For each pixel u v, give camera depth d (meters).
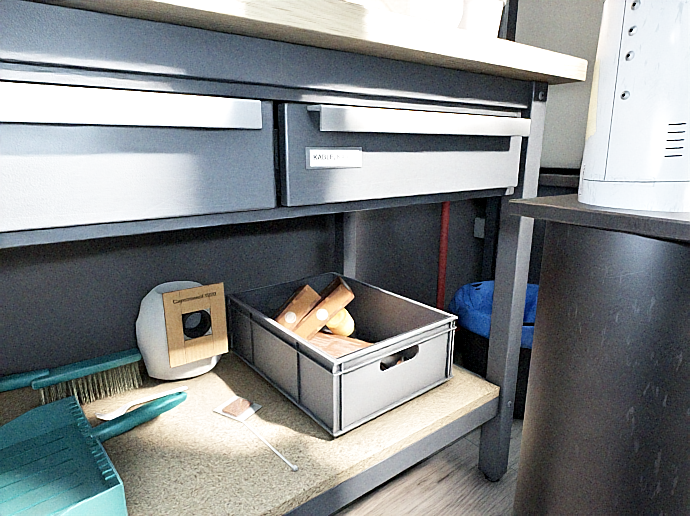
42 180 0.311
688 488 0.308
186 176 0.370
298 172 0.434
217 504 0.517
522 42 1.263
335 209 0.491
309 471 0.570
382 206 0.533
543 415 0.349
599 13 1.092
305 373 0.668
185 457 0.595
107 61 0.328
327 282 1.007
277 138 0.464
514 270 0.716
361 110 0.434
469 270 1.567
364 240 1.242
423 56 0.476
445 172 0.564
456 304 1.050
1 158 0.295
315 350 0.625
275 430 0.652
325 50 0.435
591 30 1.112
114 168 0.337
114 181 0.339
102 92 0.301
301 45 0.419
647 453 0.300
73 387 0.725
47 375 0.690
